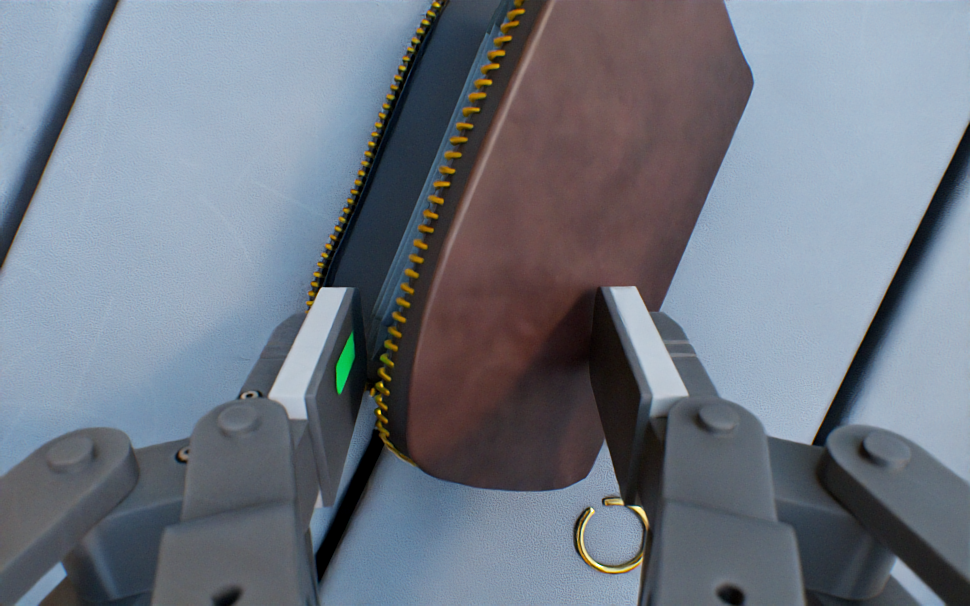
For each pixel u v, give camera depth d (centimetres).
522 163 9.7
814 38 16.1
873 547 7.4
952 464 16.7
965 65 16.2
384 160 15.7
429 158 15.7
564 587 16.6
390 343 10.0
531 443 12.4
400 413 10.0
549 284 11.2
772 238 16.3
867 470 7.3
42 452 7.6
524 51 9.2
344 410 10.7
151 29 15.7
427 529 16.5
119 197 15.9
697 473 7.2
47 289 16.0
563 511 16.5
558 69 9.6
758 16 16.0
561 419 12.9
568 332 12.1
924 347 16.5
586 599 16.6
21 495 7.0
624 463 9.8
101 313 16.0
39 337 16.0
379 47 15.9
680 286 16.3
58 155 15.8
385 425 10.5
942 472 7.2
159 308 16.0
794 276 16.3
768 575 5.5
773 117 16.1
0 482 7.2
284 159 15.9
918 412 16.6
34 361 16.0
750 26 16.0
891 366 16.5
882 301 17.4
